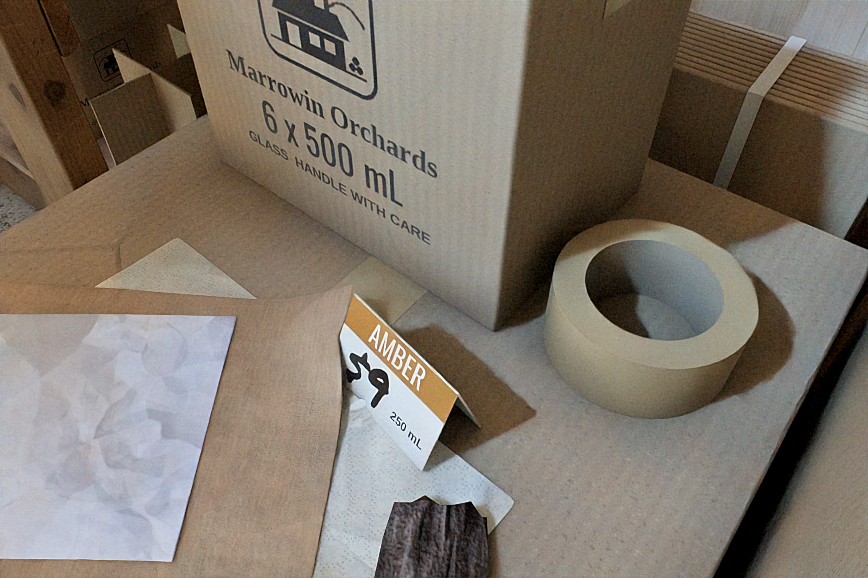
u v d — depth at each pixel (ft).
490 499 1.193
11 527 1.150
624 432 1.281
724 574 1.512
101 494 1.188
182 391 1.325
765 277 1.535
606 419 1.299
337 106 1.331
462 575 1.076
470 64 1.048
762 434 1.278
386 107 1.237
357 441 1.266
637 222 1.420
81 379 1.347
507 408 1.315
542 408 1.315
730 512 1.180
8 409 1.302
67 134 1.974
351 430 1.281
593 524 1.166
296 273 1.545
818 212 1.800
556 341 1.330
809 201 1.797
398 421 1.244
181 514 1.163
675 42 1.418
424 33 1.073
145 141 3.024
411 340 1.422
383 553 1.108
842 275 1.539
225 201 1.703
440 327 1.444
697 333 1.420
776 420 1.297
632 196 1.713
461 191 1.235
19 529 1.147
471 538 1.118
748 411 1.310
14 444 1.254
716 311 1.322
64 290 1.504
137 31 3.408
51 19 1.794
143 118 2.961
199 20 1.478
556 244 1.454
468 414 1.261
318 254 1.583
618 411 1.301
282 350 1.384
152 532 1.141
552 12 0.973
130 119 2.917
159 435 1.263
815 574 0.777
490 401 1.325
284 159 1.582
